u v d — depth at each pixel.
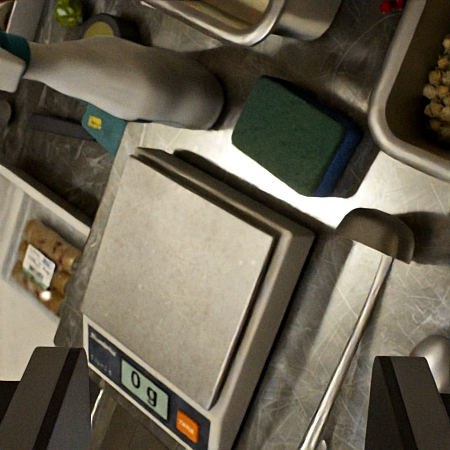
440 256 0.608
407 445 0.098
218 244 0.673
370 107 0.572
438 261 0.609
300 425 0.690
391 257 0.631
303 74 0.684
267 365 0.711
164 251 0.712
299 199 0.688
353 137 0.639
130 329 0.740
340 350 0.664
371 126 0.571
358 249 0.653
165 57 0.715
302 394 0.688
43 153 1.156
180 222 0.699
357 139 0.645
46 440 0.099
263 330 0.674
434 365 0.608
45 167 1.153
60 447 0.105
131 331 0.739
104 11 1.072
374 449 0.118
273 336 0.690
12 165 1.202
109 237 0.756
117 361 0.780
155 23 1.014
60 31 1.130
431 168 0.543
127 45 0.685
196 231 0.688
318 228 0.676
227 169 0.738
